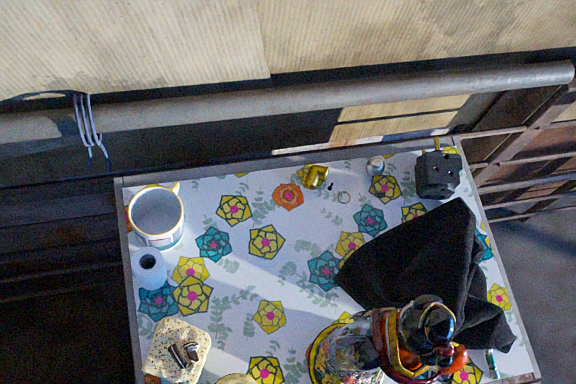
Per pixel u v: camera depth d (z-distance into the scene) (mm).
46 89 810
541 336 1885
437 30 891
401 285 871
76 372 1273
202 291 846
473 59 997
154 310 826
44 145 951
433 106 1136
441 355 502
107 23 712
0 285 1686
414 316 528
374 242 911
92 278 1734
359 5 795
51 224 1101
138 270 769
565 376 1846
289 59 880
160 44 770
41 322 1665
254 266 873
